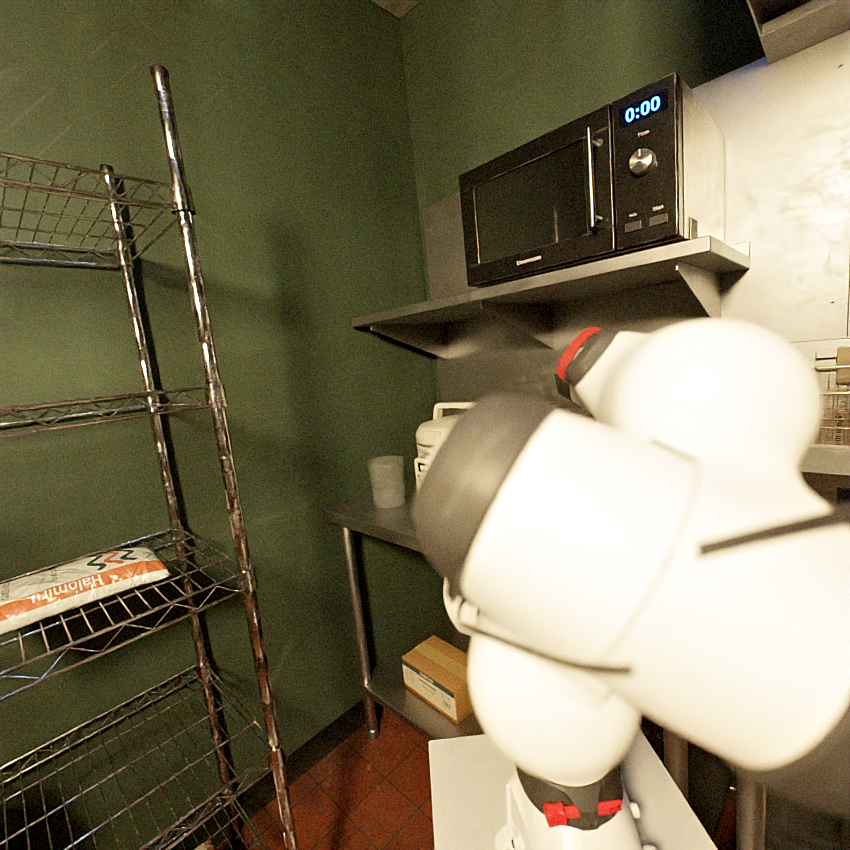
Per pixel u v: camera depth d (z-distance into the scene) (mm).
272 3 1274
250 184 1245
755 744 153
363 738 1544
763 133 983
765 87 967
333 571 1488
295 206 1345
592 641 167
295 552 1384
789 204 974
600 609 162
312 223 1389
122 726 1067
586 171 887
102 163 1003
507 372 1564
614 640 162
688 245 779
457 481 189
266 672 853
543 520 173
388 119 1596
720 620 150
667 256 805
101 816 1043
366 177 1533
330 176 1430
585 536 166
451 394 1766
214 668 1218
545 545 171
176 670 1149
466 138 1513
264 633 1319
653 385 220
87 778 1021
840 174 912
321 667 1467
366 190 1535
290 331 1347
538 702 219
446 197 1615
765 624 147
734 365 203
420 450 1230
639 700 172
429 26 1536
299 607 1400
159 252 1090
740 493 175
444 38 1503
